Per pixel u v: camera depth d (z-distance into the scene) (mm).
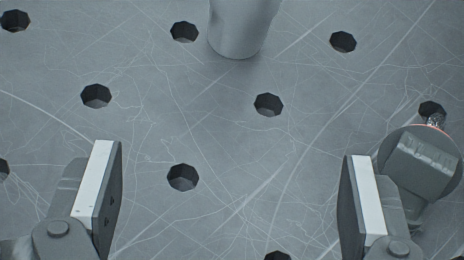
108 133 311
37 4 339
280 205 305
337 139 325
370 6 367
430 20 367
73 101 316
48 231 179
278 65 341
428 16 368
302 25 355
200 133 317
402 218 200
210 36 336
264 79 336
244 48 332
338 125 329
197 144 314
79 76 323
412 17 367
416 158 284
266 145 319
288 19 355
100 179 201
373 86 342
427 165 284
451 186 297
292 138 322
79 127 310
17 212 288
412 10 369
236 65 338
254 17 311
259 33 326
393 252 178
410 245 183
